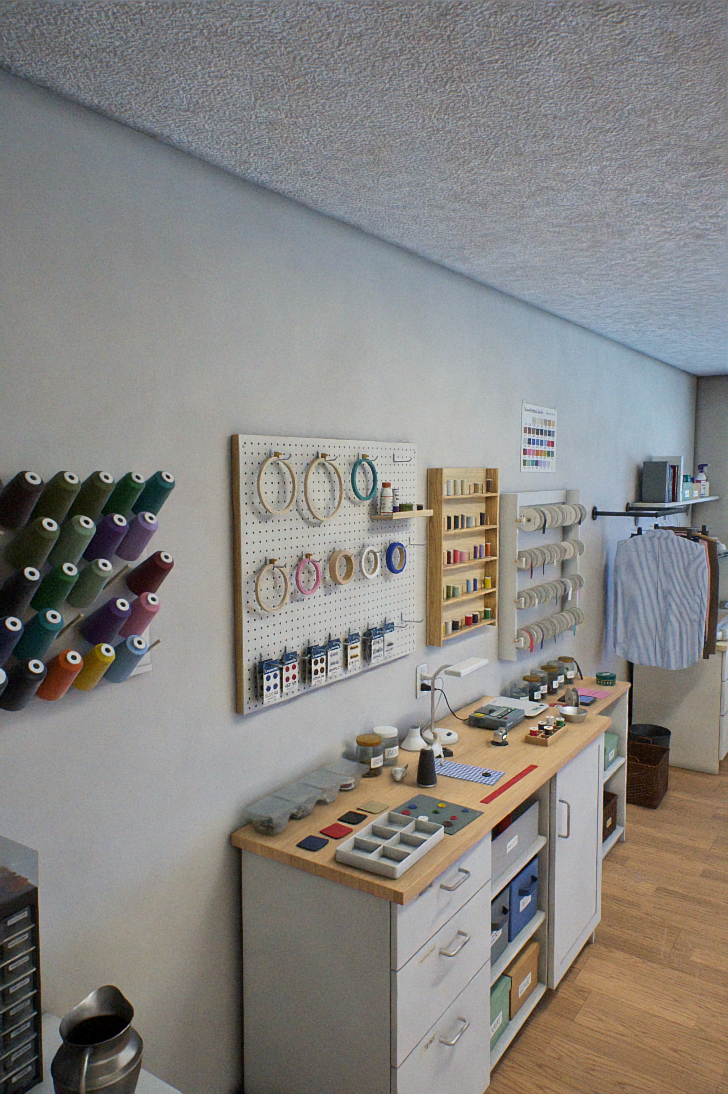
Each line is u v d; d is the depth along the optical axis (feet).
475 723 9.475
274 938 6.688
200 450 6.309
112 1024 4.613
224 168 6.331
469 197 7.002
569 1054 8.383
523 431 11.575
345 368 7.866
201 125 5.558
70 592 5.194
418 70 4.808
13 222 4.933
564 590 12.199
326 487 7.558
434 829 6.765
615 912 11.004
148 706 6.011
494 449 10.812
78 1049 4.208
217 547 6.523
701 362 17.896
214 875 6.709
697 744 16.070
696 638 13.855
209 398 6.361
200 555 6.369
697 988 9.445
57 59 4.706
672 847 12.883
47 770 5.327
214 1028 6.820
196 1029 6.640
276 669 6.900
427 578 9.443
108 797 5.753
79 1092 3.980
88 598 5.214
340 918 6.272
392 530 8.581
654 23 4.347
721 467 20.489
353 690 8.286
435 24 4.327
